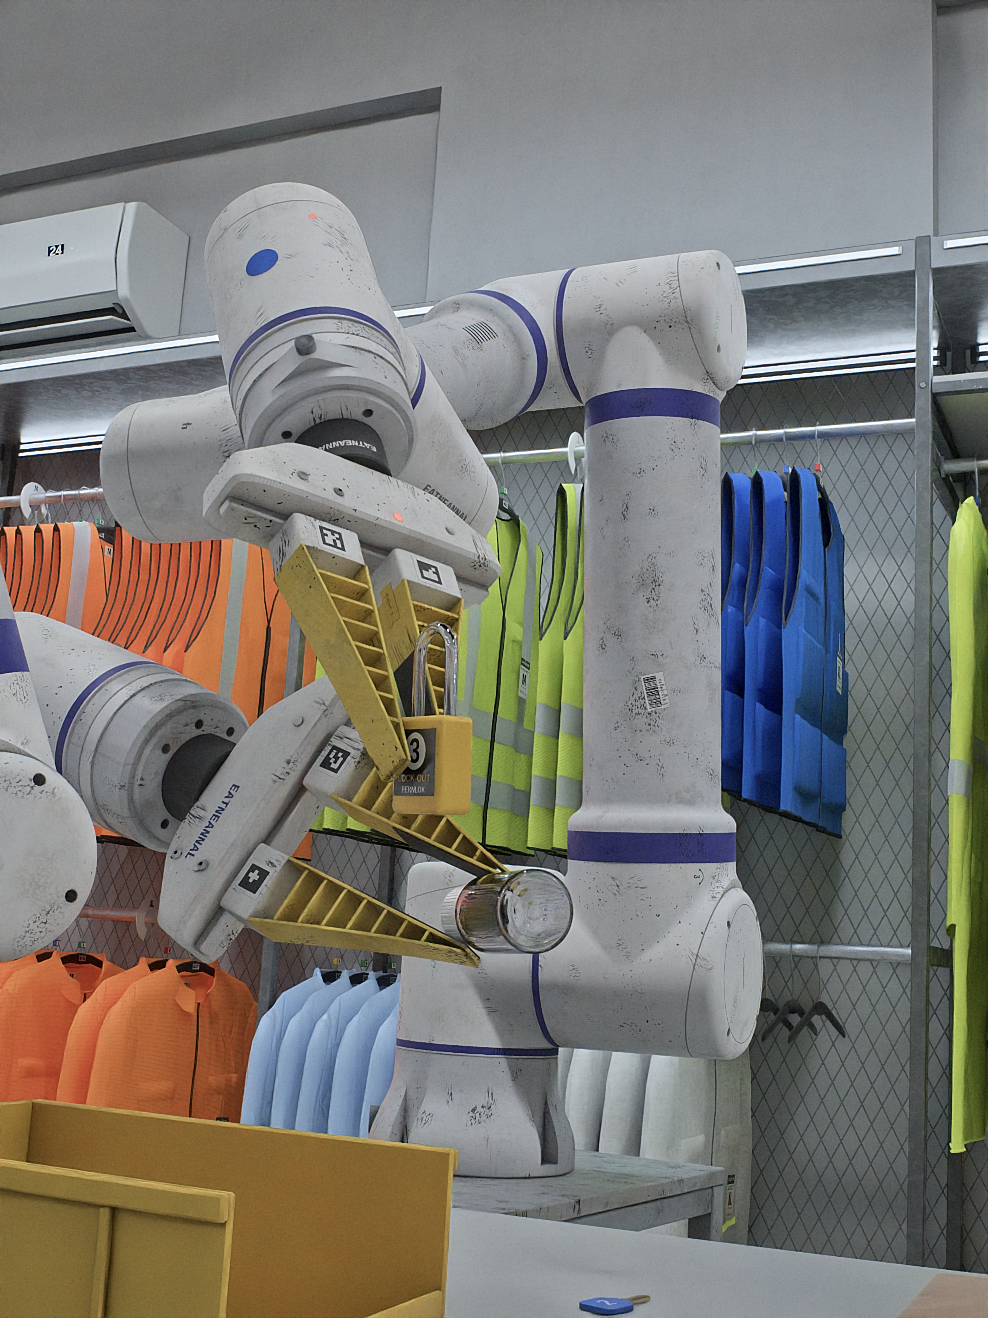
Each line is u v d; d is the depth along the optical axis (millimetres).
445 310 1438
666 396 1427
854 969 2815
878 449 3020
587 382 1476
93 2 4153
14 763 719
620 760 1407
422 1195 573
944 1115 2730
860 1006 2827
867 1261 947
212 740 847
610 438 1440
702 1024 1351
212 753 834
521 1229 995
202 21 3975
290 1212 593
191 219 3946
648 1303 794
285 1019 2705
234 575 3008
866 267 2603
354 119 3791
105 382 3415
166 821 856
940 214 3136
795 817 2527
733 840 1426
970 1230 2648
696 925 1366
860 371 3020
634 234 3335
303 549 739
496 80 3562
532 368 1433
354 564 760
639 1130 2424
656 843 1378
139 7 4078
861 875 2873
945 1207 2699
